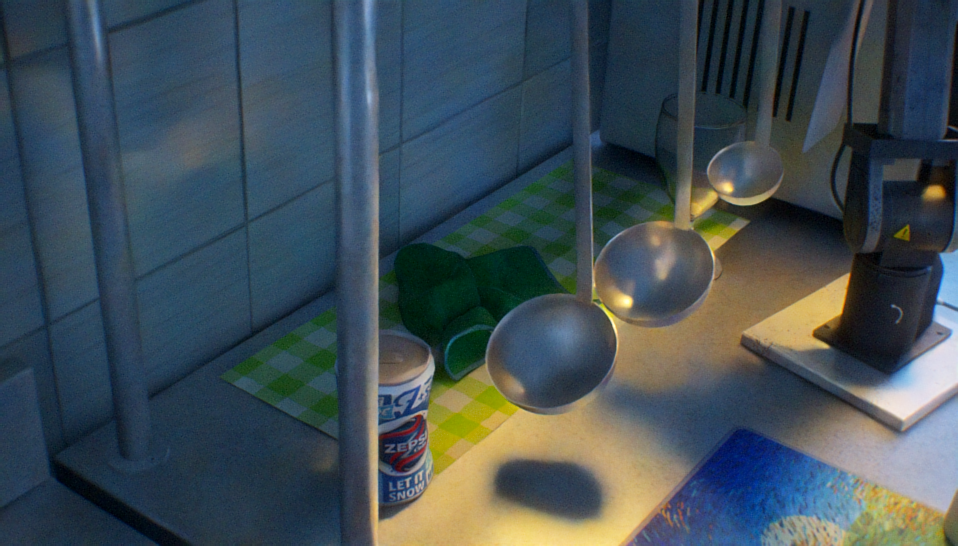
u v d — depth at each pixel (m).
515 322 0.913
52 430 1.008
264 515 0.951
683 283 1.002
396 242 1.304
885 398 1.087
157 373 1.083
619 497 0.985
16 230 0.915
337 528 0.943
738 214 1.377
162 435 1.024
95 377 1.026
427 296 1.139
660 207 1.381
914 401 1.085
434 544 0.934
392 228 1.290
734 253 1.307
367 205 0.733
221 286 1.111
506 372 0.905
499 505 0.972
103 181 0.868
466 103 1.322
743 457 1.027
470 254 1.279
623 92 1.441
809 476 1.010
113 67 0.936
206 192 1.058
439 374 1.108
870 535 0.956
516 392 0.897
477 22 1.289
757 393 1.106
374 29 0.684
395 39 1.191
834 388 1.105
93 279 0.989
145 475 0.983
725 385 1.114
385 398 0.907
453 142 1.327
